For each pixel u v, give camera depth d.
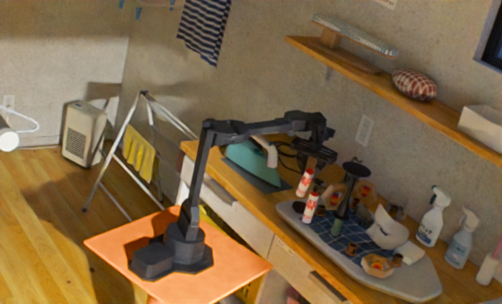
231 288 1.940
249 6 3.138
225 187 2.393
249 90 3.193
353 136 2.682
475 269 2.225
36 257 3.069
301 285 2.143
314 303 2.100
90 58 4.012
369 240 2.174
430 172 2.391
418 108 2.184
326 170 2.680
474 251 2.262
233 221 2.411
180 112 3.699
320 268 2.032
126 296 2.981
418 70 2.394
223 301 2.545
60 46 3.849
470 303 2.021
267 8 3.036
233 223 2.412
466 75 2.231
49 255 3.109
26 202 3.467
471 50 2.205
